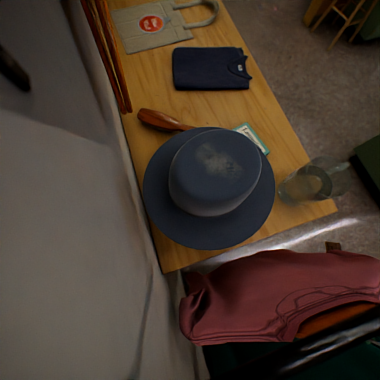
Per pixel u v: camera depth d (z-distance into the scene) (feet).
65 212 0.472
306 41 6.467
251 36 6.452
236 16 6.727
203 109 2.108
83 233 0.528
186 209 1.196
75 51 1.038
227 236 1.304
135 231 1.143
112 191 0.924
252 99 2.171
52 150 0.500
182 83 2.127
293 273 1.489
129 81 2.191
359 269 1.226
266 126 2.069
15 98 0.415
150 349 0.776
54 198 0.445
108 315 0.526
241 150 1.102
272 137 2.030
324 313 0.915
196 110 2.101
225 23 2.532
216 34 2.465
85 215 0.572
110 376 0.450
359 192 4.885
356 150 4.843
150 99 2.125
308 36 6.543
